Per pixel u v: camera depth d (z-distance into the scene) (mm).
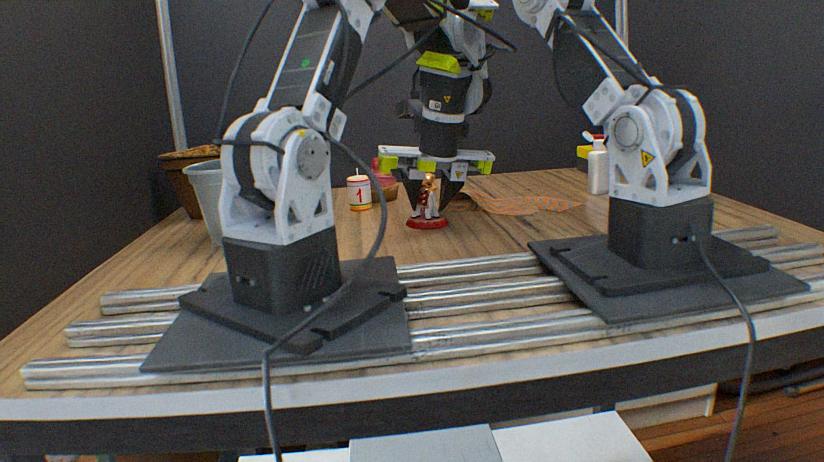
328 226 443
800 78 605
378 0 490
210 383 384
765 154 697
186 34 1002
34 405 366
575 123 1126
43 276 556
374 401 400
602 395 419
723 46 758
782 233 609
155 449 396
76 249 637
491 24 1053
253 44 1021
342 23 445
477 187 1015
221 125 420
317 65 437
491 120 1108
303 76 441
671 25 895
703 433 1459
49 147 588
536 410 417
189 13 992
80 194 658
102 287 609
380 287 458
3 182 494
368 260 352
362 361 391
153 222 902
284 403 382
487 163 729
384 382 385
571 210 797
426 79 672
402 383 386
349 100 1070
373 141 1098
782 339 426
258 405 381
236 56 1025
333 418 401
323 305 347
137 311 523
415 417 407
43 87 578
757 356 427
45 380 376
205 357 371
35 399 365
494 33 534
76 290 603
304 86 435
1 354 438
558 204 829
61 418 371
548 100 1107
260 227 431
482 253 633
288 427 400
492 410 412
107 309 520
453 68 620
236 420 394
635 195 451
